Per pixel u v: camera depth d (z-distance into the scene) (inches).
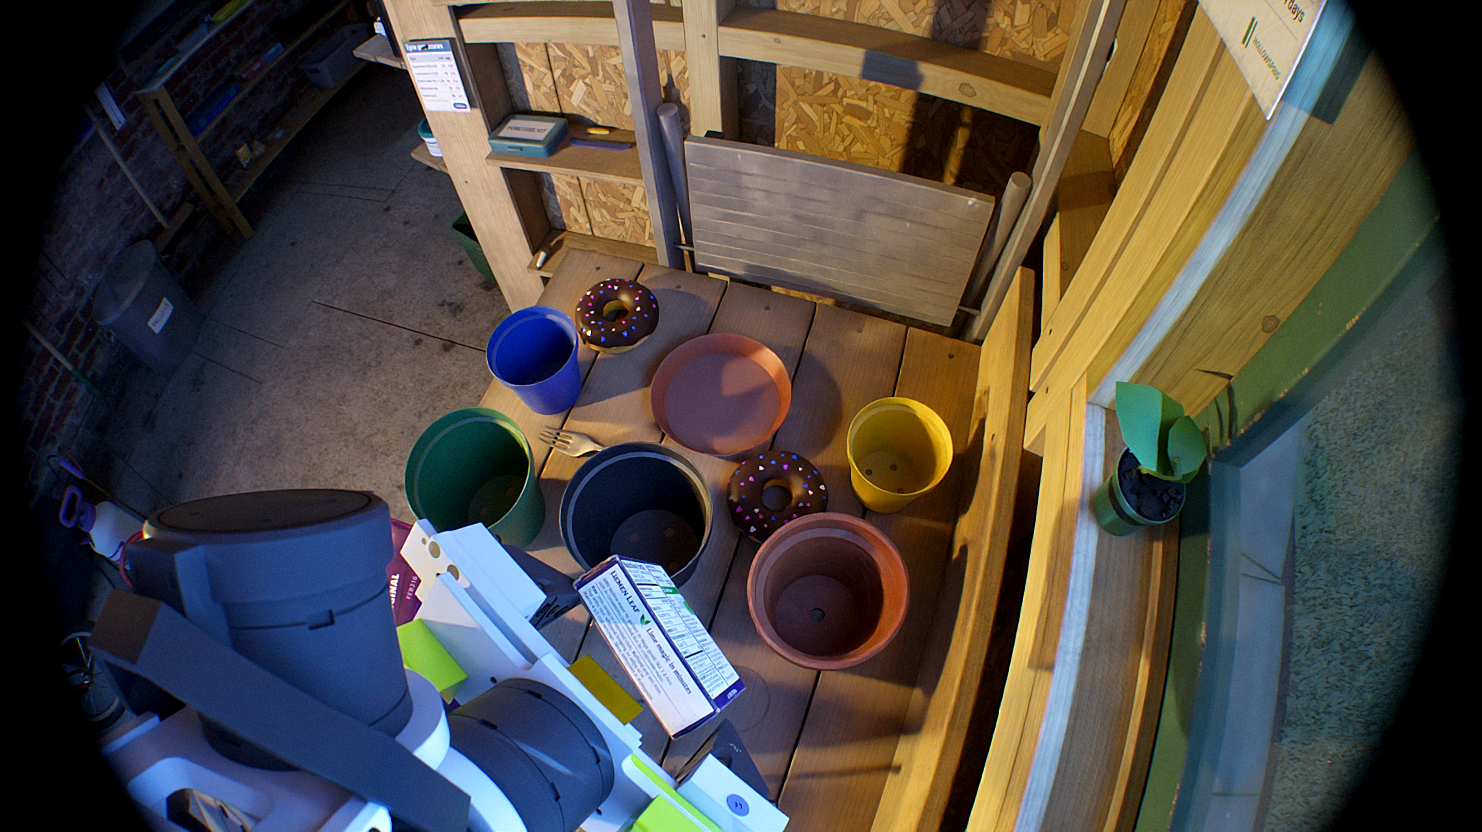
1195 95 10.49
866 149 36.84
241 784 3.10
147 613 2.64
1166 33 17.88
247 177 80.47
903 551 25.11
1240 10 7.10
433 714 4.89
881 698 22.32
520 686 7.75
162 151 64.93
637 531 25.66
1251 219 9.12
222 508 4.25
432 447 23.35
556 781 6.56
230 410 67.75
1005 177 34.87
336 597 4.03
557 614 11.12
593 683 8.18
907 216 25.48
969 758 23.03
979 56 28.13
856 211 26.10
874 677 22.73
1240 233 9.51
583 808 6.89
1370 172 6.72
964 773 22.81
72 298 54.76
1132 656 12.47
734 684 12.39
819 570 24.10
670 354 28.65
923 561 24.88
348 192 86.76
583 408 28.48
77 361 58.09
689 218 30.68
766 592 21.55
